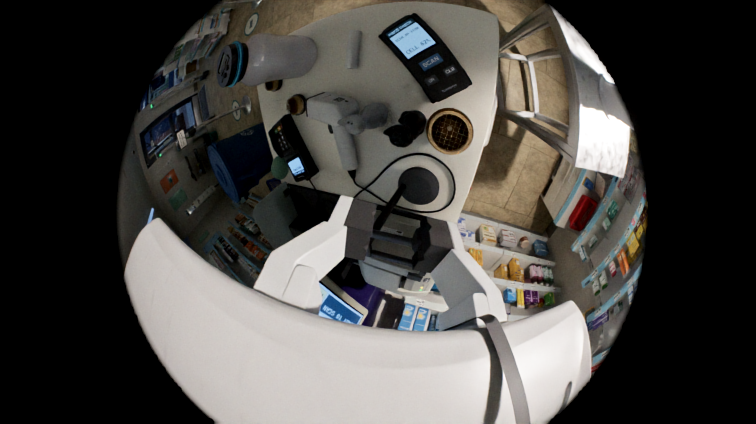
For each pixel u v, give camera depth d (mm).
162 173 1190
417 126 225
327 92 260
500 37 406
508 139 877
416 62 174
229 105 1481
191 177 2233
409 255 320
